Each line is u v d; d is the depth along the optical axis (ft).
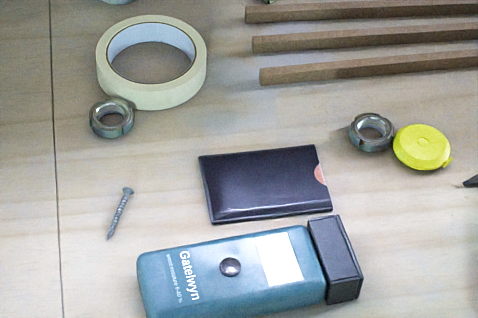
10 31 3.045
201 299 2.345
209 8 3.151
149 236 2.575
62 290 2.460
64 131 2.792
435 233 2.623
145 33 3.008
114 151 2.754
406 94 2.948
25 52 2.988
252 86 2.935
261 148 2.785
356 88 2.954
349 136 2.812
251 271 2.403
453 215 2.665
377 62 2.960
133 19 2.983
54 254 2.524
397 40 3.072
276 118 2.861
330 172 2.741
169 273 2.387
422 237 2.613
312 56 3.032
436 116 2.897
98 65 2.852
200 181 2.700
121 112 2.823
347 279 2.401
